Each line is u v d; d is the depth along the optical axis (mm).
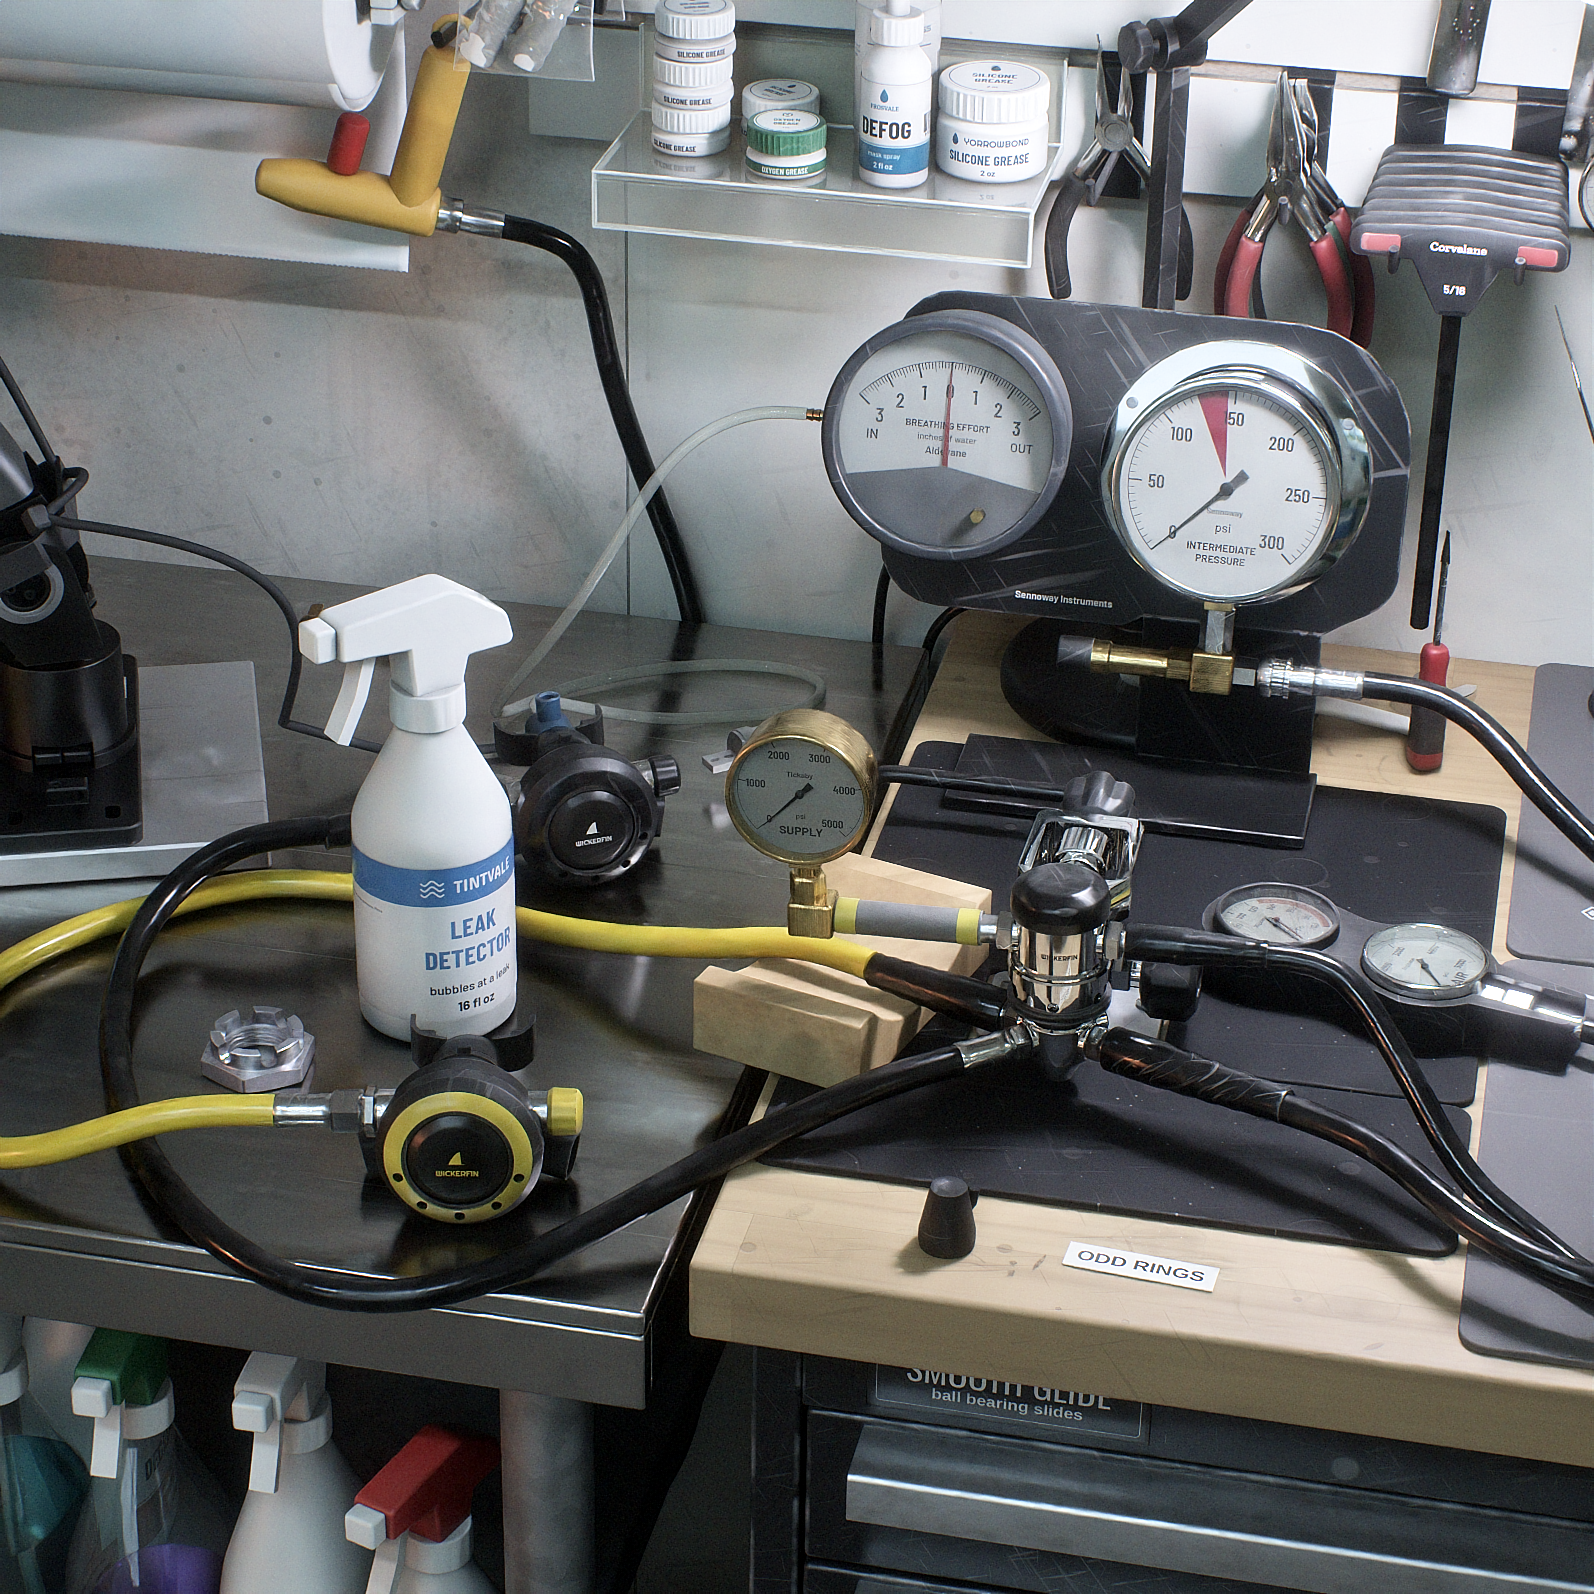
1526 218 1758
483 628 1648
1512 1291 1516
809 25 1921
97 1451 1711
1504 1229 1495
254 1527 1743
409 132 1894
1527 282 1923
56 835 1818
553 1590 1670
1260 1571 1537
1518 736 1945
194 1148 1633
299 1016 1728
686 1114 1662
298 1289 1539
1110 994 1613
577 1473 1645
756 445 2061
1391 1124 1621
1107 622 1864
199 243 1984
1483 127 1870
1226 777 1876
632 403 2013
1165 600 1854
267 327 2092
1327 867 1815
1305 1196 1572
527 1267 1541
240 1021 1700
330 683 2020
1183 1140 1607
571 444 2085
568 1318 1543
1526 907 1784
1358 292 1869
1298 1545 1528
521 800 1808
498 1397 2079
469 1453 1715
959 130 1858
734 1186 1579
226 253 1982
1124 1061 1600
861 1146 1600
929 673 2104
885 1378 1573
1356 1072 1656
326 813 1895
